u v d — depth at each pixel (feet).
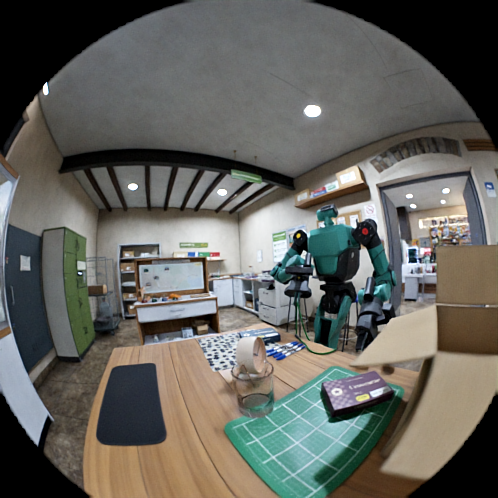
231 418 0.855
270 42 1.486
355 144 6.235
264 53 1.979
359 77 2.090
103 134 3.861
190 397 1.054
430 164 3.352
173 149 6.780
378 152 5.518
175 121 4.842
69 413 1.511
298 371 1.385
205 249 16.959
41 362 2.201
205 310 6.150
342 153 7.328
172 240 15.239
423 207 12.222
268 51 1.882
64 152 3.250
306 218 10.659
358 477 0.219
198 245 16.534
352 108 3.831
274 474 0.388
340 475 0.279
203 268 7.337
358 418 0.646
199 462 0.463
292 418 0.807
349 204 7.828
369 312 1.511
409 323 0.718
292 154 8.089
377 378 0.886
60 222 4.998
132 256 12.214
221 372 1.453
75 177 5.586
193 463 0.449
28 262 2.350
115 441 0.410
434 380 0.218
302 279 2.515
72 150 3.535
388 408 0.609
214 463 0.470
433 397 0.179
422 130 2.875
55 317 3.836
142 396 0.945
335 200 8.566
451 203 8.323
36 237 2.806
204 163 7.939
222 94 3.827
